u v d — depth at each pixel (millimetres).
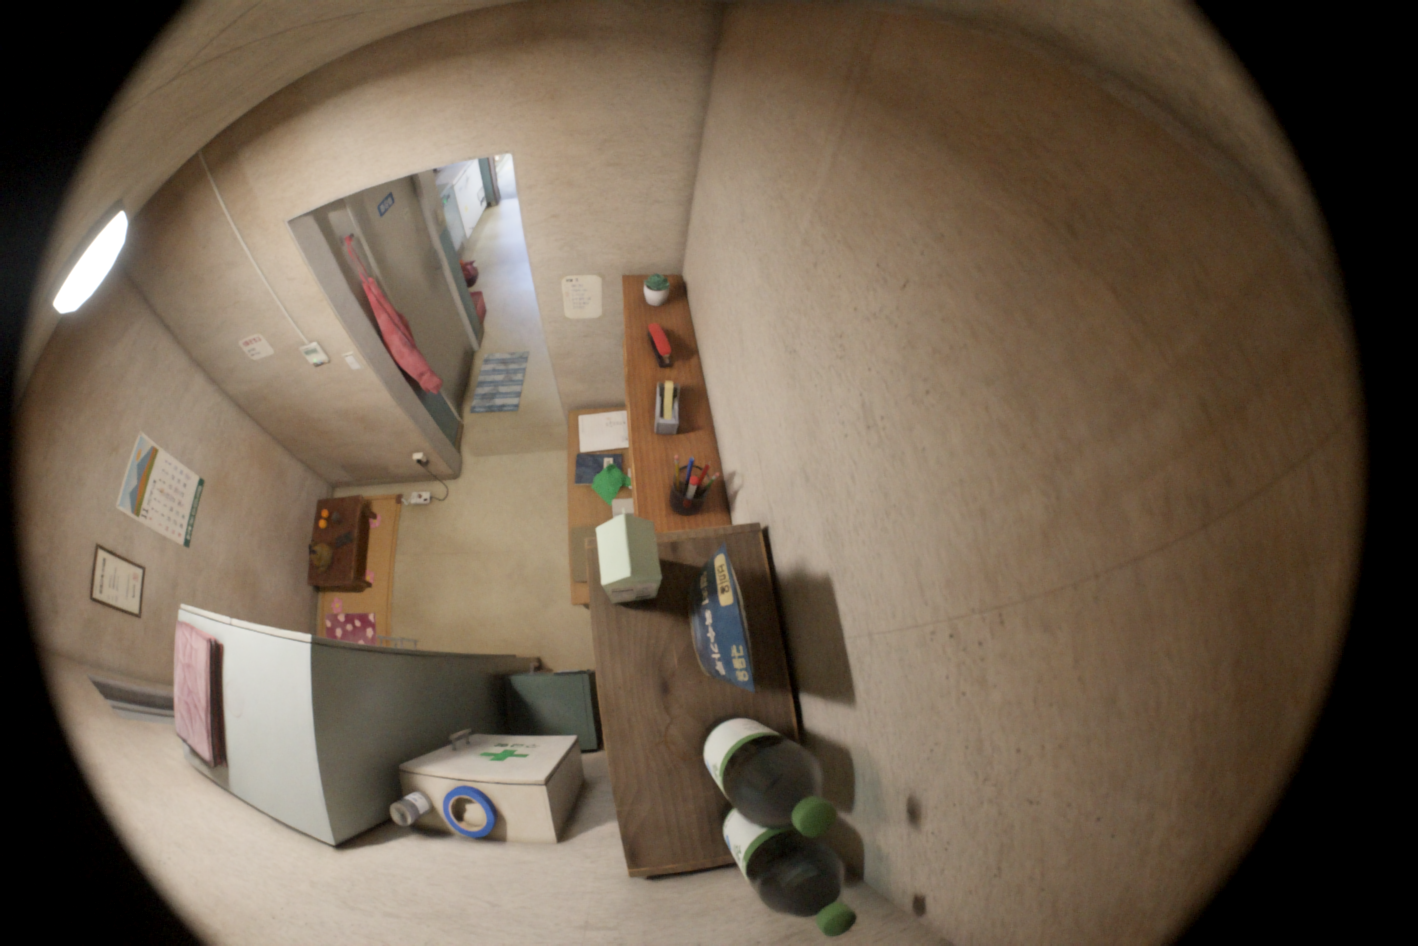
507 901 274
